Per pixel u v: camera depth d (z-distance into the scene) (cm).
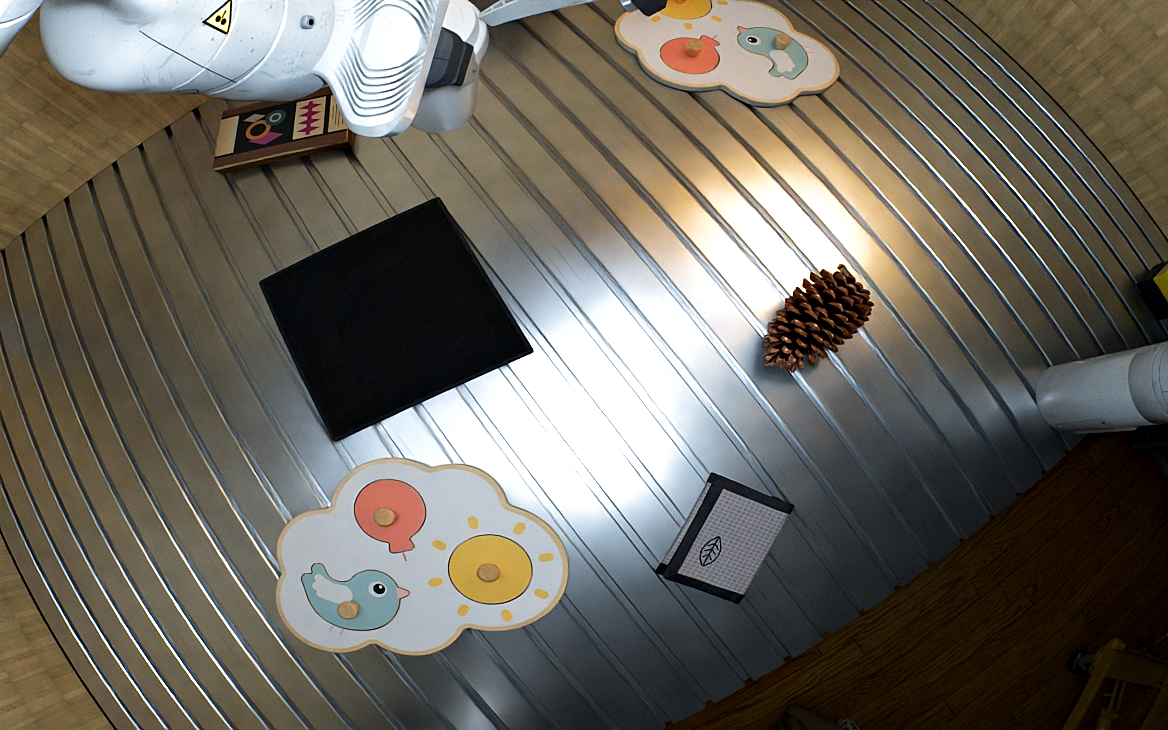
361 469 54.9
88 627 52.9
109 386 57.9
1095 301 58.7
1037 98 63.4
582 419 56.6
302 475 56.0
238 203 61.5
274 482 55.9
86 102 51.8
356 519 54.4
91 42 11.6
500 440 57.6
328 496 55.6
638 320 59.5
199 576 54.8
